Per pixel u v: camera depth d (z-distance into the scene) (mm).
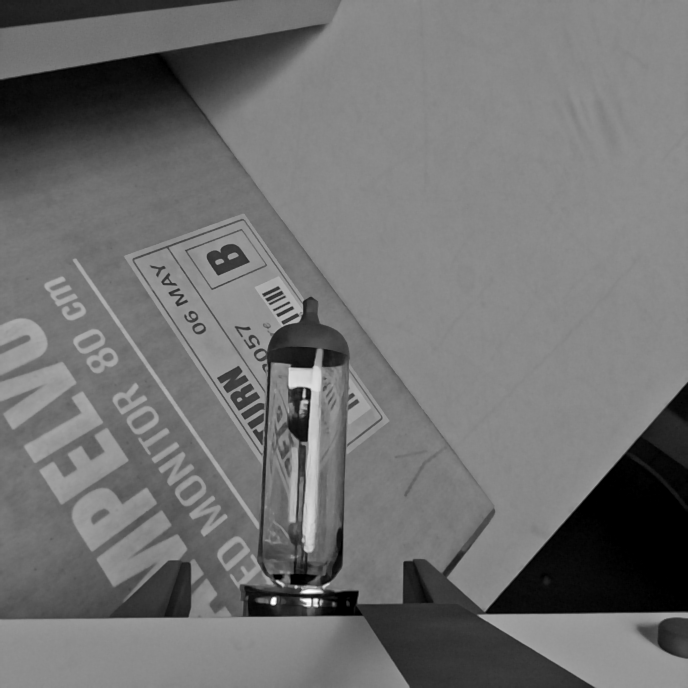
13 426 295
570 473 387
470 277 391
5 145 362
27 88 388
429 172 390
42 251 343
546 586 1026
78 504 293
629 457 1132
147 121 421
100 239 363
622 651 97
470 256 389
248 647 96
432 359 413
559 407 383
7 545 272
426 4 372
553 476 392
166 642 97
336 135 412
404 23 379
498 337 391
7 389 301
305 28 407
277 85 424
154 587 161
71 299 338
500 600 1017
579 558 1041
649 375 357
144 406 329
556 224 364
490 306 389
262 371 372
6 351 309
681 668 93
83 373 322
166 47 314
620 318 358
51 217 355
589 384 372
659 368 354
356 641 98
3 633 98
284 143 430
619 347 361
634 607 993
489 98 366
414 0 374
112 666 91
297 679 90
